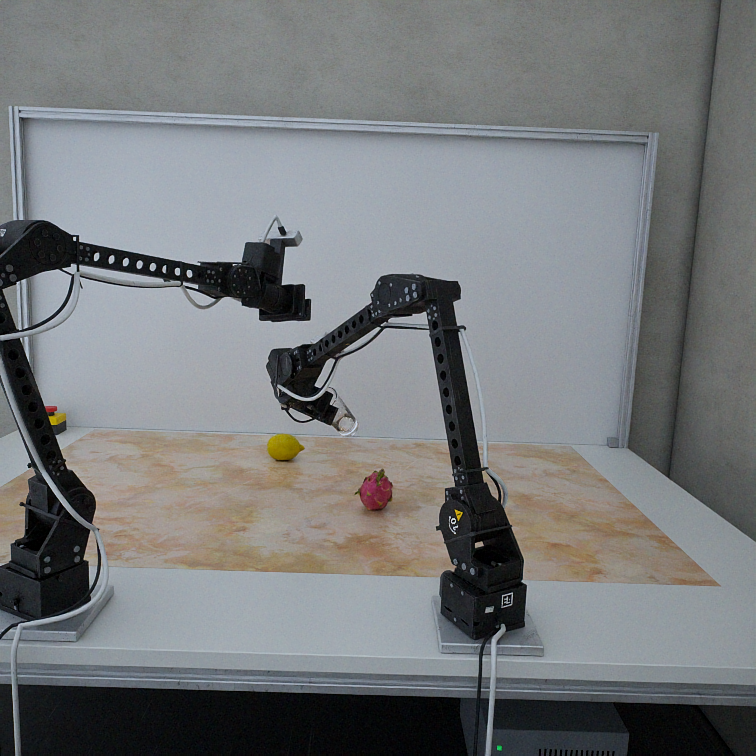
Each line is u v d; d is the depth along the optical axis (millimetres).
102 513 1510
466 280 2175
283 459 1941
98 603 1095
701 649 1059
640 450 2375
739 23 2021
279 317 1469
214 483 1736
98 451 1973
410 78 2171
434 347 1127
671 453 2378
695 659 1031
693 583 1280
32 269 957
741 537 1515
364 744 1565
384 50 2157
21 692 1702
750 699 1034
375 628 1083
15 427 2335
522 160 2118
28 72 2155
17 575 1038
